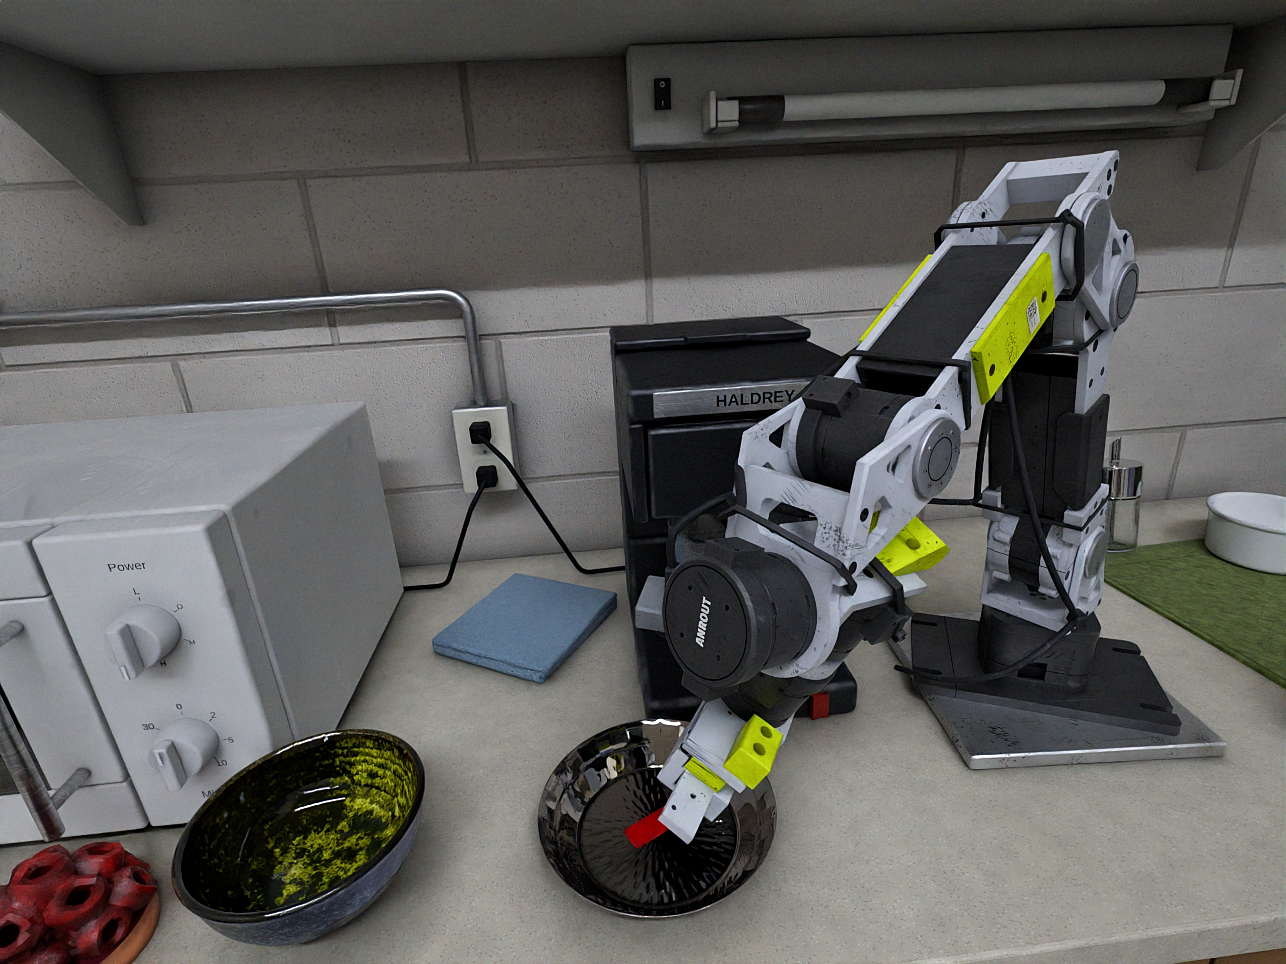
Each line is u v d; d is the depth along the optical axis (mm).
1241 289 923
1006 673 557
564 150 783
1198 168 857
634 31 665
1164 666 655
